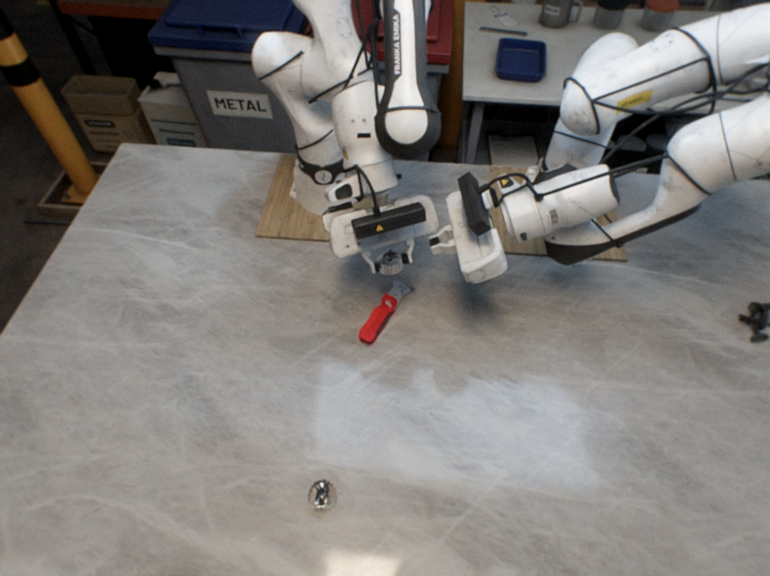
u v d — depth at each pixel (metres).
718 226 1.236
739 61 0.819
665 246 1.197
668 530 0.831
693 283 1.132
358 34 1.737
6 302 2.206
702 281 1.136
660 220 0.859
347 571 0.793
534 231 0.865
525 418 0.942
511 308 1.090
